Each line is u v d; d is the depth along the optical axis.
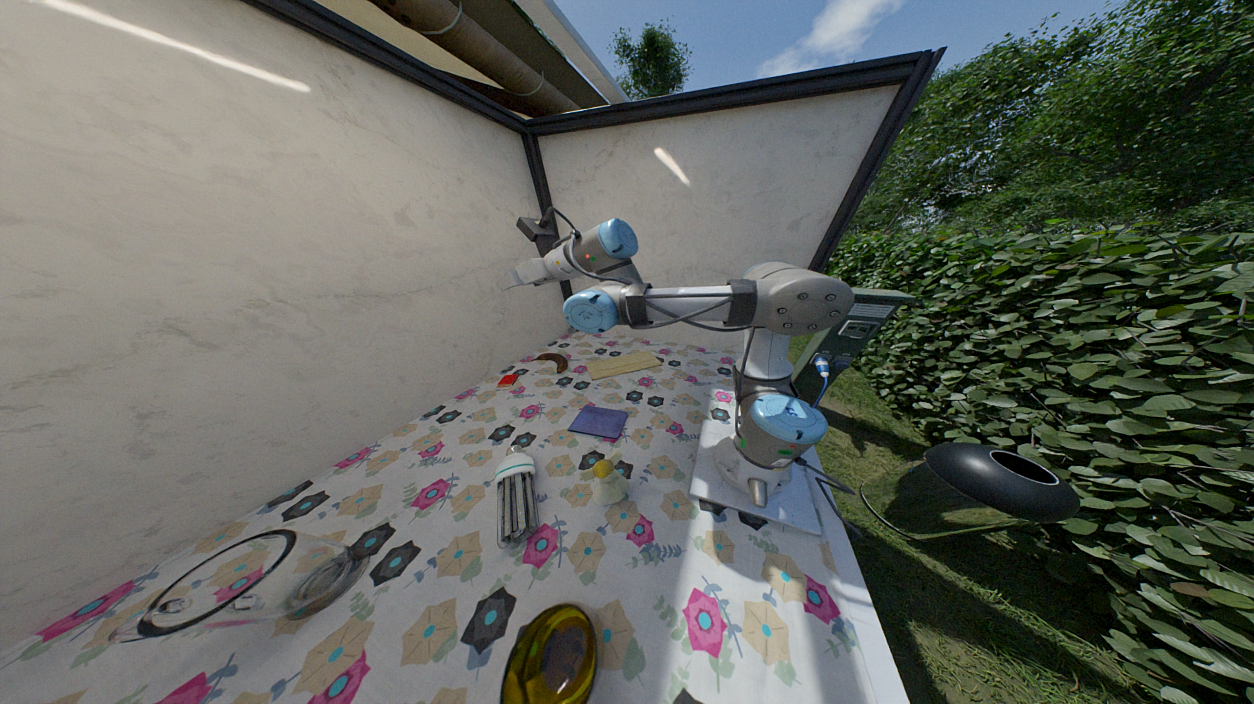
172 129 0.242
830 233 0.526
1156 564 0.564
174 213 0.252
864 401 1.602
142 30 0.221
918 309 1.446
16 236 0.199
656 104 0.480
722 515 0.347
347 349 0.399
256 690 0.212
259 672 0.220
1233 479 0.523
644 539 0.319
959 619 0.697
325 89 0.318
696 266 0.695
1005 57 3.429
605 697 0.209
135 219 0.237
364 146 0.362
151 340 0.257
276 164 0.299
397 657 0.229
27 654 0.229
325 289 0.361
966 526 0.708
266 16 0.271
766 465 0.325
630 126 0.532
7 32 0.183
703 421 0.507
